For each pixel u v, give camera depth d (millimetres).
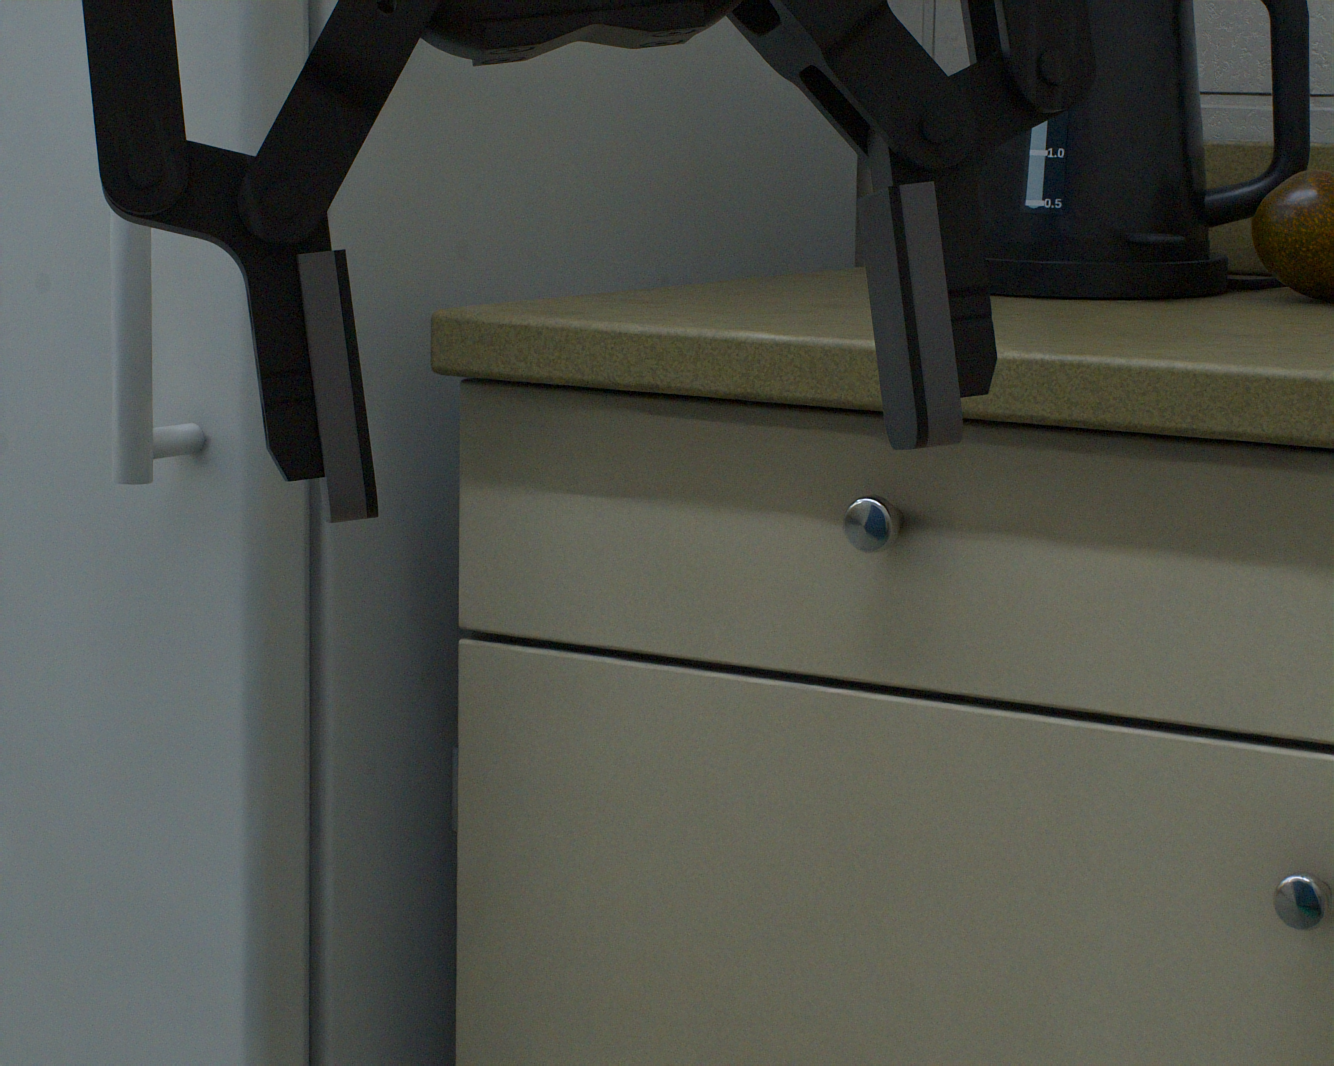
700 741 1927
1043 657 1804
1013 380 1766
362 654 2032
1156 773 1775
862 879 1879
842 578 1865
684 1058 1957
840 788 1881
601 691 1961
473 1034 2038
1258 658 1737
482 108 2082
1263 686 1738
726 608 1908
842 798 1881
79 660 2025
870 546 1819
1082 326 1908
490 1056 2033
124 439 1905
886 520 1813
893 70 488
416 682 2078
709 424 1901
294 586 1974
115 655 2009
